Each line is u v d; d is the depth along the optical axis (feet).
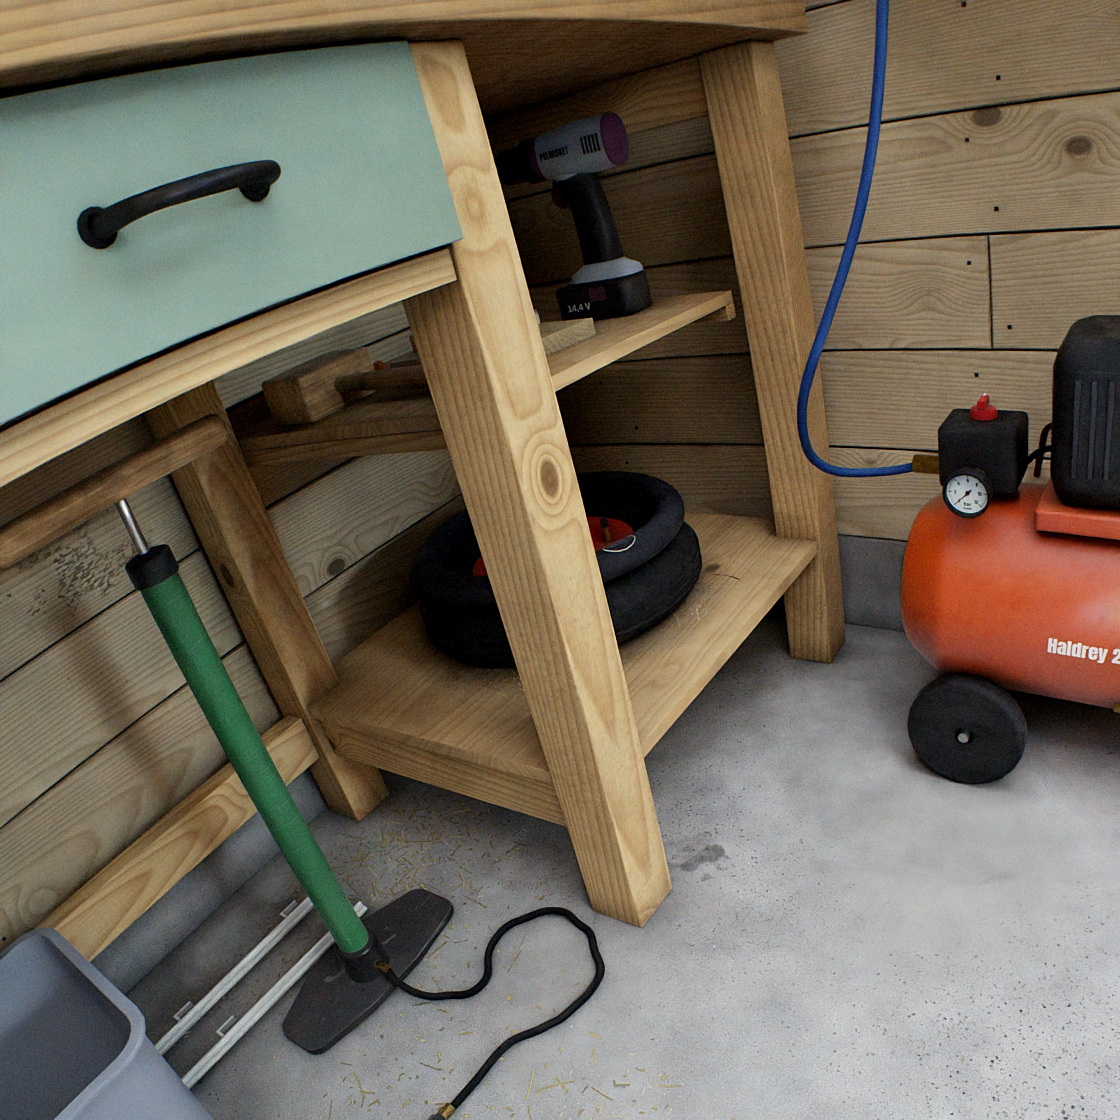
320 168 1.399
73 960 2.067
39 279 1.082
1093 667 2.640
